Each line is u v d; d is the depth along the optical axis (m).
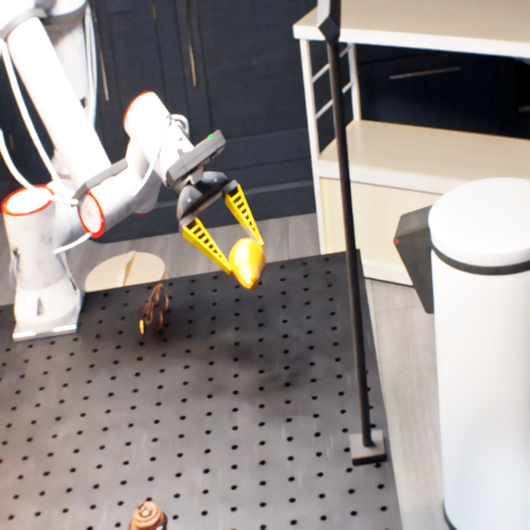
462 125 4.573
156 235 4.739
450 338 2.866
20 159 5.000
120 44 4.495
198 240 2.172
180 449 2.119
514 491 2.925
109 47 4.491
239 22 4.458
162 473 2.070
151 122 2.247
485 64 4.485
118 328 2.493
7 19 2.260
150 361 2.370
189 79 4.531
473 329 2.798
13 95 4.878
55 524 1.997
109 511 2.006
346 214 1.872
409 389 3.644
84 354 2.429
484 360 2.812
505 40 3.577
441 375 2.963
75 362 2.410
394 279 4.132
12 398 2.335
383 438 2.035
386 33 3.788
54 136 2.270
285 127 4.601
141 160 2.282
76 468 2.118
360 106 4.556
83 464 2.125
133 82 4.548
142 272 3.925
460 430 2.936
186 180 2.212
